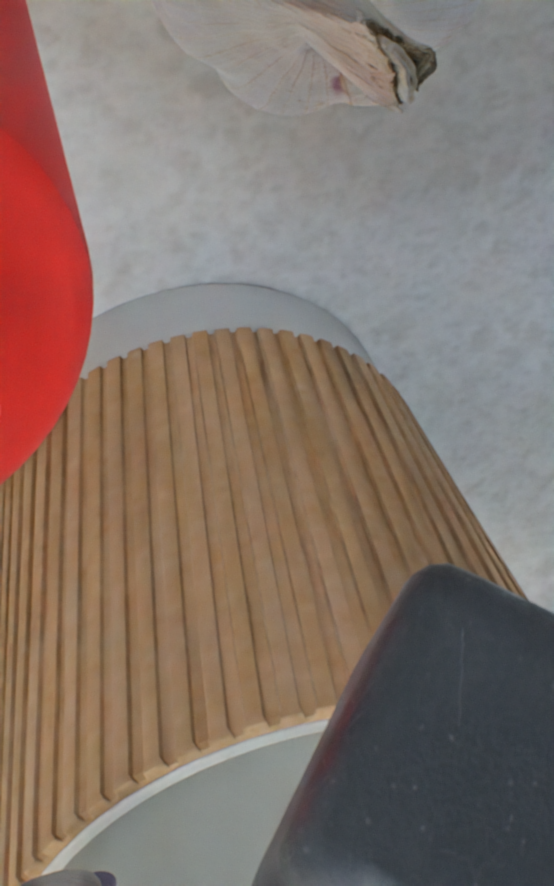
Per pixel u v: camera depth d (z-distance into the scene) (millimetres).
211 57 317
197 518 339
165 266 388
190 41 316
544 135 387
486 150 386
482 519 450
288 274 396
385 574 328
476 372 422
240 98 334
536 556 462
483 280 406
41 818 318
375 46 279
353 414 366
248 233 387
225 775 409
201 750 304
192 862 395
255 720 303
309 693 306
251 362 371
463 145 384
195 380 368
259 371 369
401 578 330
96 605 335
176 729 306
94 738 315
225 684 311
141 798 307
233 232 386
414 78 280
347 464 351
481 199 393
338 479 347
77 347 187
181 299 389
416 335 412
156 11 353
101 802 307
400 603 145
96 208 377
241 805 405
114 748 311
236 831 402
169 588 329
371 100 285
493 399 428
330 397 368
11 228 177
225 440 355
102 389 375
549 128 386
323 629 317
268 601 321
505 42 371
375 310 406
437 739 140
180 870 393
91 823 309
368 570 328
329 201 386
